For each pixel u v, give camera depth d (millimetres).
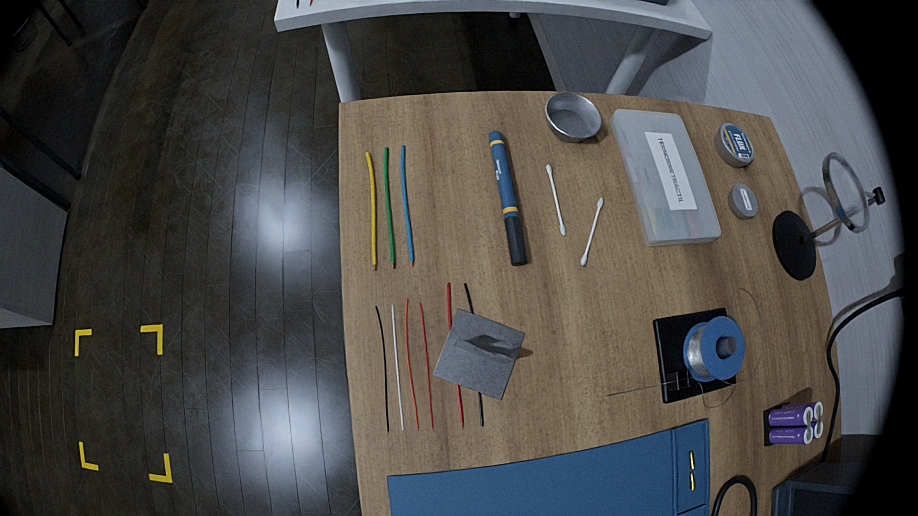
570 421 344
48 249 1109
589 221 390
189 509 991
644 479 325
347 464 1041
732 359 315
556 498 324
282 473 1031
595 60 1003
